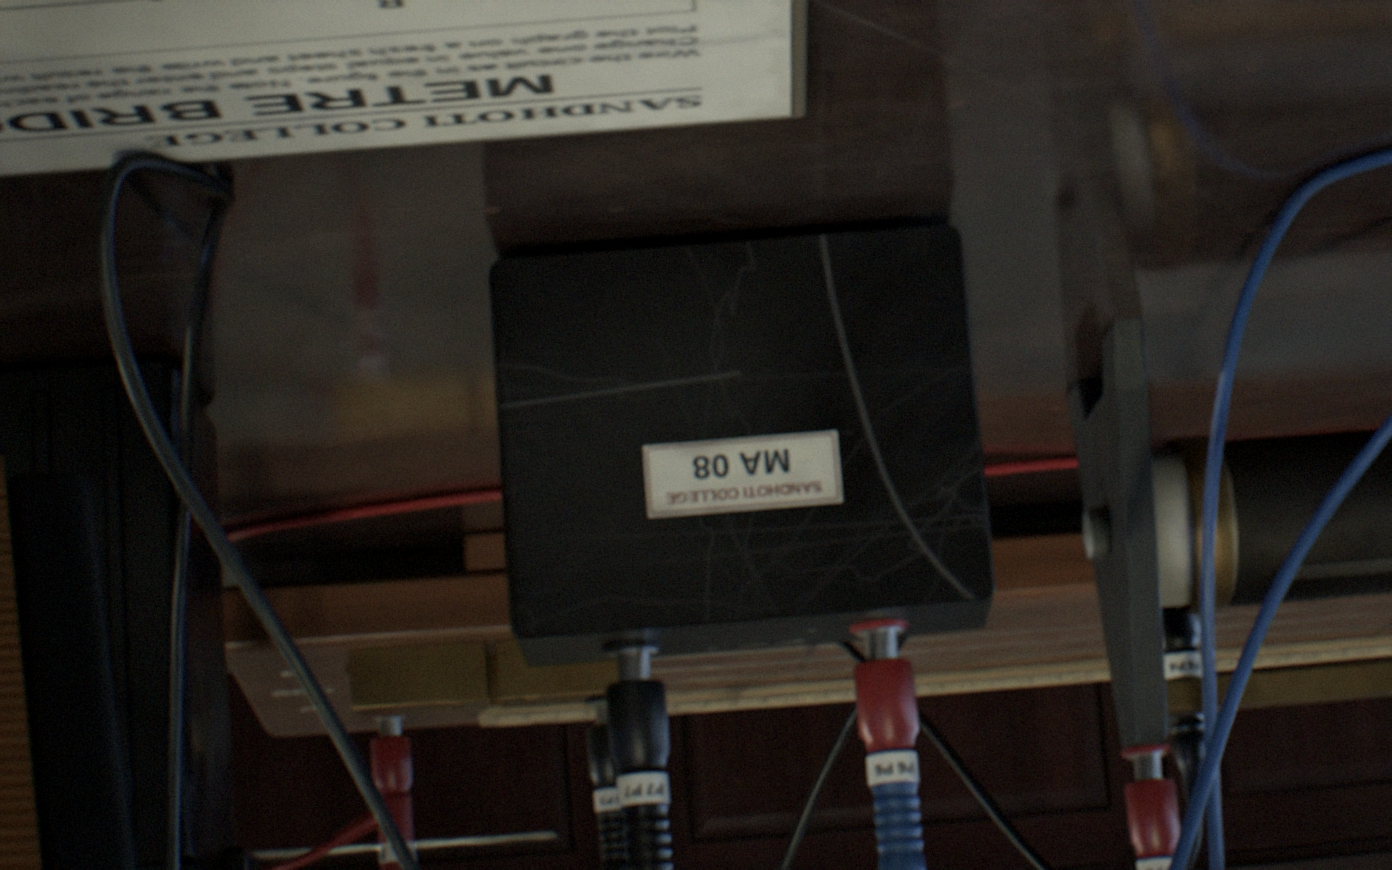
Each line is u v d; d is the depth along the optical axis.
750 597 0.709
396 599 1.013
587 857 3.547
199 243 0.709
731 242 0.733
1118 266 0.801
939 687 1.177
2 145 0.627
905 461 0.721
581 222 0.722
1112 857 3.621
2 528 0.078
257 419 0.863
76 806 0.072
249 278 0.738
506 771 3.563
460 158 0.671
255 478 0.928
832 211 0.733
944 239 0.736
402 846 0.656
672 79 0.629
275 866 1.102
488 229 0.720
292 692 1.085
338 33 0.587
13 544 0.079
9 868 0.070
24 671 0.076
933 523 0.717
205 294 0.706
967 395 0.726
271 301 0.758
